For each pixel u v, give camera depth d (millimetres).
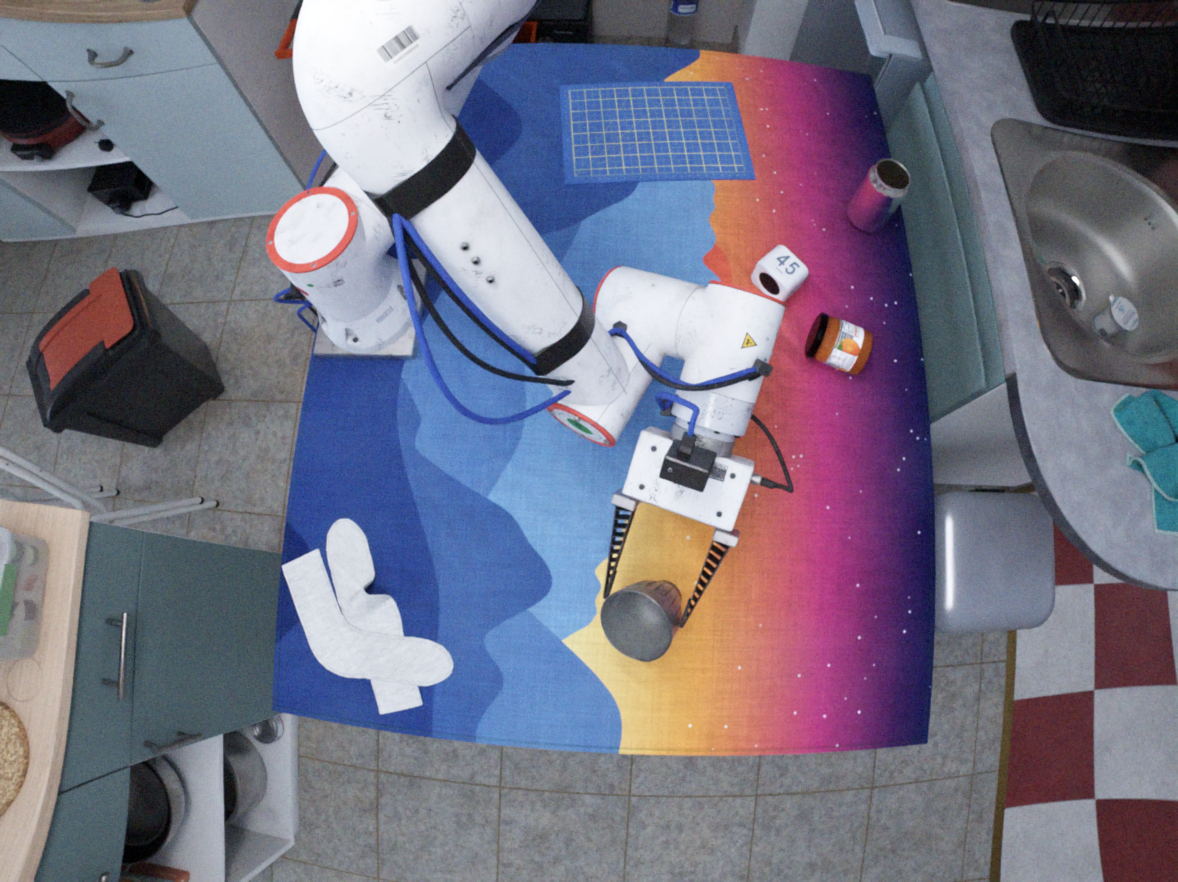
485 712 743
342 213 645
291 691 747
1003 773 1426
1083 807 1393
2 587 597
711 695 746
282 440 1669
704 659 756
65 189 1675
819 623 763
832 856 1398
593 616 770
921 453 812
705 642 761
